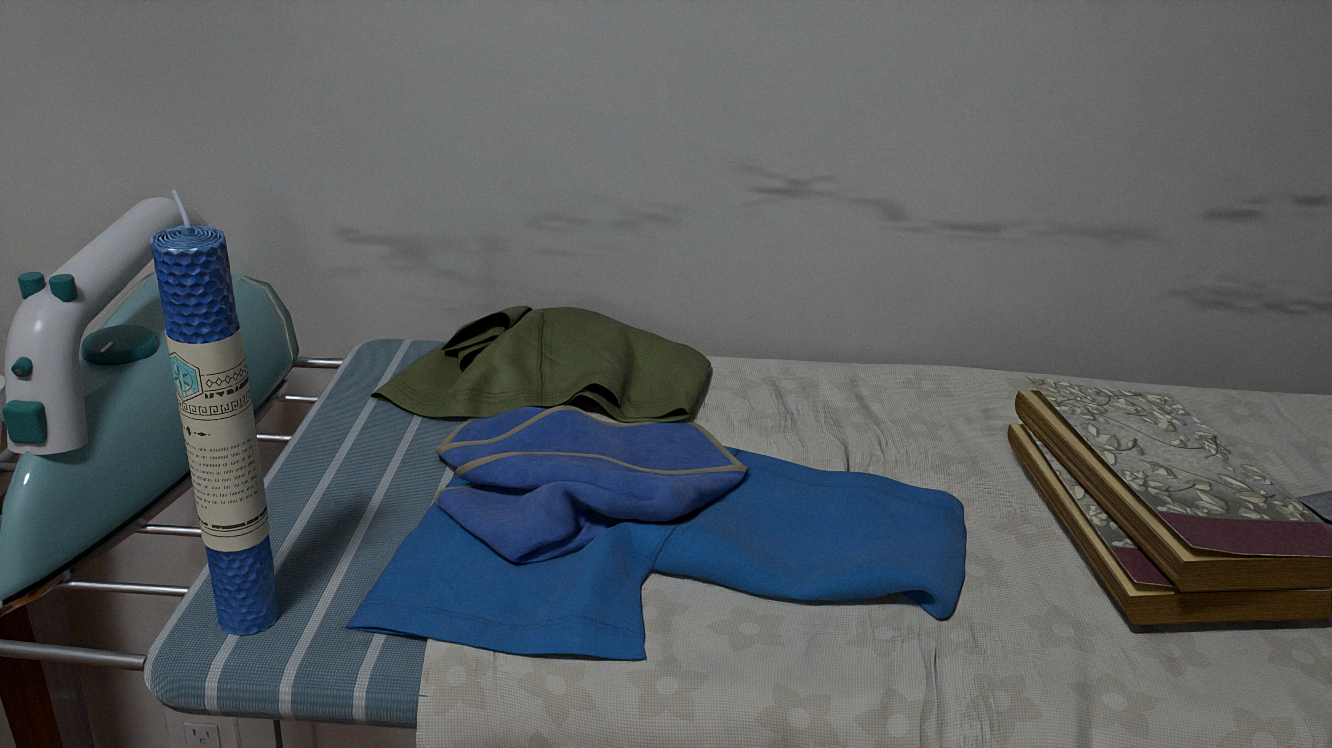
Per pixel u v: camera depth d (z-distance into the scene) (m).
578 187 0.876
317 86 0.852
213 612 0.595
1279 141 0.831
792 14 0.809
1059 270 0.885
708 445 0.742
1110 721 0.550
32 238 0.922
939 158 0.850
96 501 0.644
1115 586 0.604
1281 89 0.814
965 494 0.713
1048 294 0.894
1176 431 0.691
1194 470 0.650
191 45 0.844
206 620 0.589
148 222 0.708
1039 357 0.919
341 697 0.556
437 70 0.841
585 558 0.605
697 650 0.578
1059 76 0.818
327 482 0.701
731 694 0.550
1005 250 0.880
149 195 0.899
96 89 0.863
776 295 0.908
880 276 0.895
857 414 0.794
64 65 0.856
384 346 0.859
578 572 0.597
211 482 0.537
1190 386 0.923
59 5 0.836
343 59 0.842
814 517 0.677
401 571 0.621
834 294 0.904
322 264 0.918
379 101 0.854
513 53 0.832
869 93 0.831
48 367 0.611
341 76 0.848
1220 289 0.884
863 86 0.829
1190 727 0.548
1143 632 0.607
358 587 0.616
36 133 0.882
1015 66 0.817
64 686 1.035
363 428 0.756
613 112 0.848
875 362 0.930
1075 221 0.866
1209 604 0.598
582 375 0.787
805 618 0.605
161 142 0.879
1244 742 0.544
